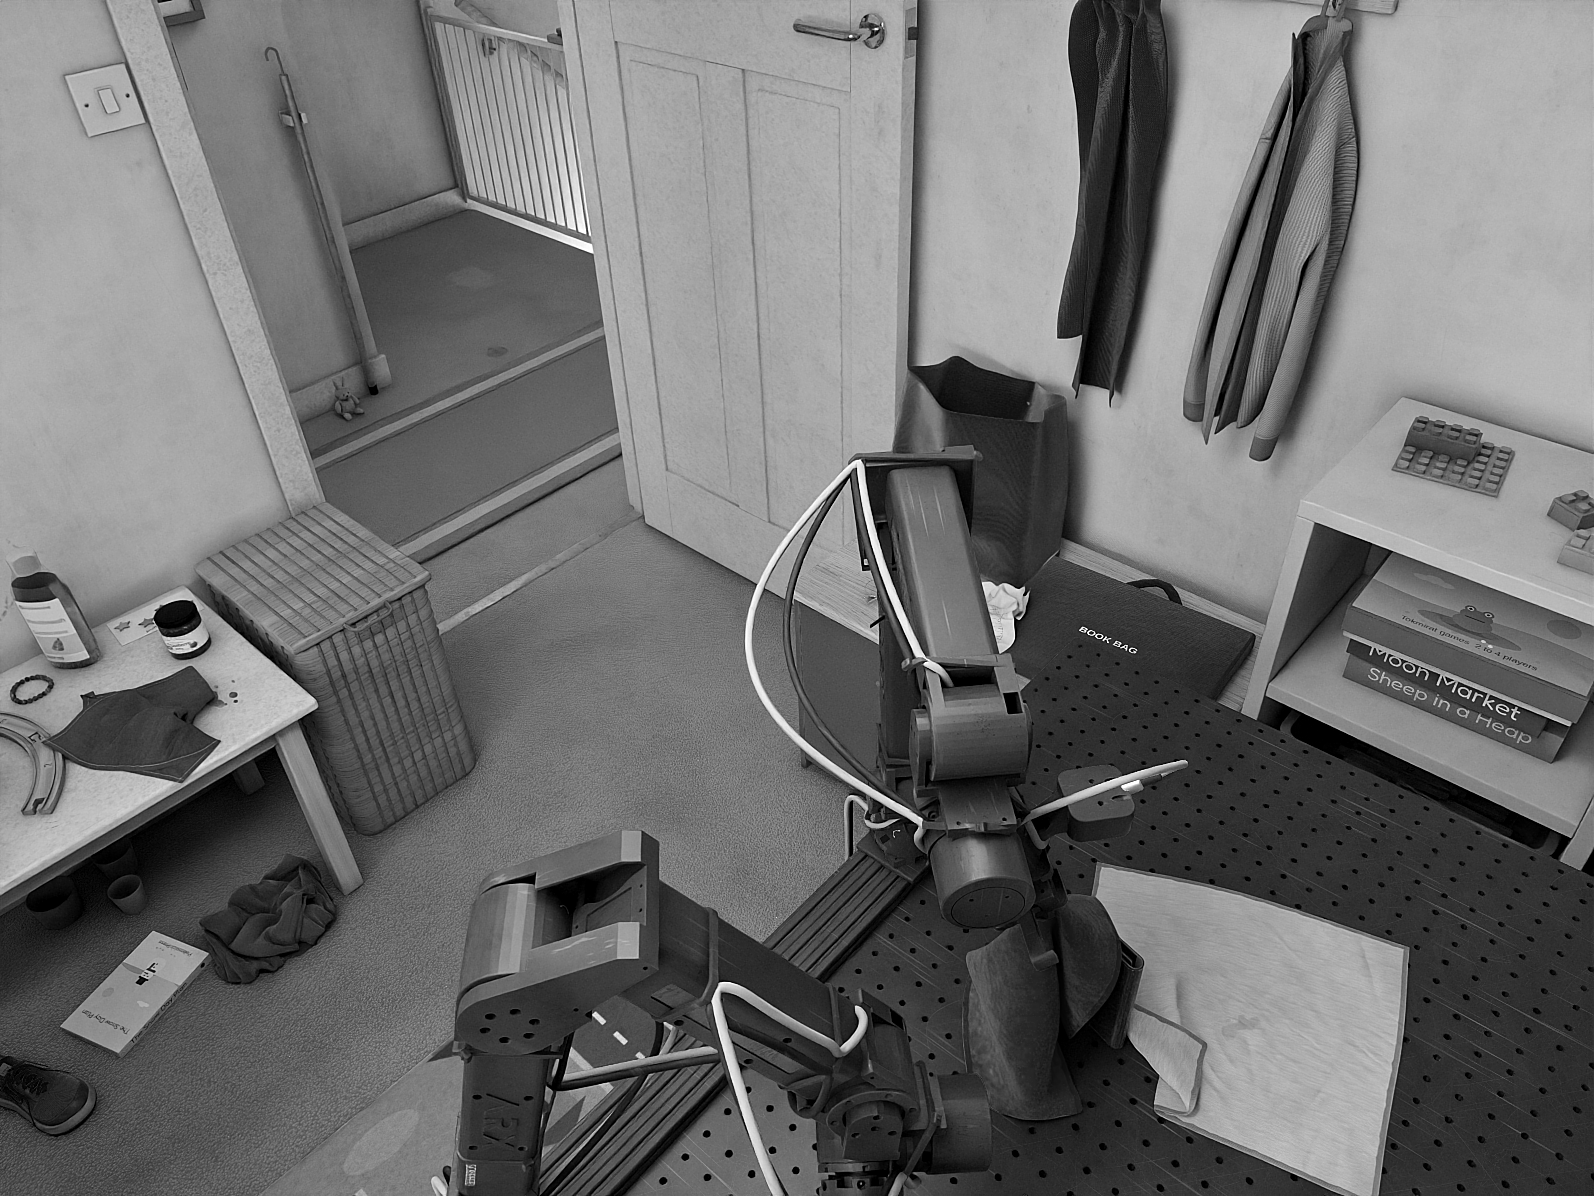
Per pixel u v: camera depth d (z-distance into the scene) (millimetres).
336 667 2008
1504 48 1365
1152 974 1072
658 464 2833
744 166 2156
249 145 3082
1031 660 1825
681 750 2384
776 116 2050
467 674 2588
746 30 1998
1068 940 939
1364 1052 1007
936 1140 783
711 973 643
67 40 1680
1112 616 1901
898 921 1129
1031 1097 957
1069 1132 963
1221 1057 1008
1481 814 1728
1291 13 1501
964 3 1806
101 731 1801
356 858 2195
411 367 3749
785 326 2294
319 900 2070
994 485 1918
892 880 1143
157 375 1960
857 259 2076
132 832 2253
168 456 2029
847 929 1103
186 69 2900
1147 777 804
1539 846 1548
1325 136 1460
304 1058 1880
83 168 1759
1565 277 1435
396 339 3911
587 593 2800
